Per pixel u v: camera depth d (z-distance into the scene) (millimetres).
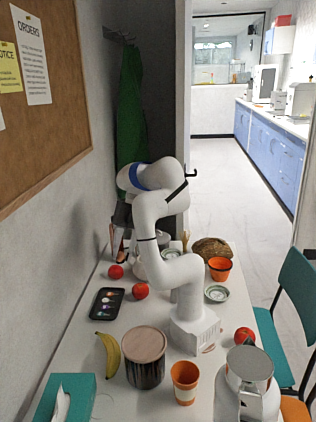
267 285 2404
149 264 829
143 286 1140
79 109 1159
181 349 948
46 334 939
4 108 691
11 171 719
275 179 3923
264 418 525
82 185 1235
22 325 802
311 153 2355
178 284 856
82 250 1243
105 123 1571
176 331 948
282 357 1270
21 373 801
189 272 861
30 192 789
